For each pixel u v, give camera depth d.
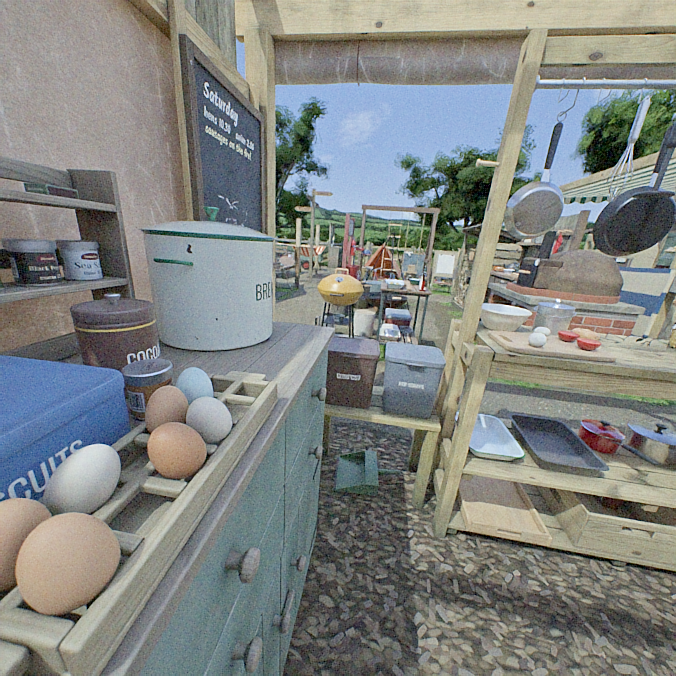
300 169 22.945
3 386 0.281
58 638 0.153
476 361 0.971
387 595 1.012
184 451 0.251
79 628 0.156
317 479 0.980
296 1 1.117
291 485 0.600
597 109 15.537
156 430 0.251
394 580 1.059
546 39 0.862
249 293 0.626
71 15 0.562
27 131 0.518
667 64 0.843
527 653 0.890
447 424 1.284
